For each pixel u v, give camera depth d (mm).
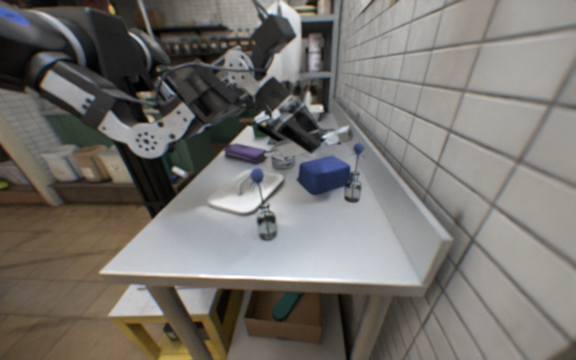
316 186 472
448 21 271
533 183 168
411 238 303
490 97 208
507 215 189
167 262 319
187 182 1967
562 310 148
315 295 888
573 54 143
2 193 1911
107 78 391
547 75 159
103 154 1709
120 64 421
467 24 238
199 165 2148
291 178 552
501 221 195
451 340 261
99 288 1184
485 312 212
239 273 299
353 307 803
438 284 288
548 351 157
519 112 179
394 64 438
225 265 312
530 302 170
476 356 223
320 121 1124
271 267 306
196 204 456
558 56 152
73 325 1013
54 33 312
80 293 1160
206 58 3143
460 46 249
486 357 211
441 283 281
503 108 194
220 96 349
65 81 293
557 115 152
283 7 1102
